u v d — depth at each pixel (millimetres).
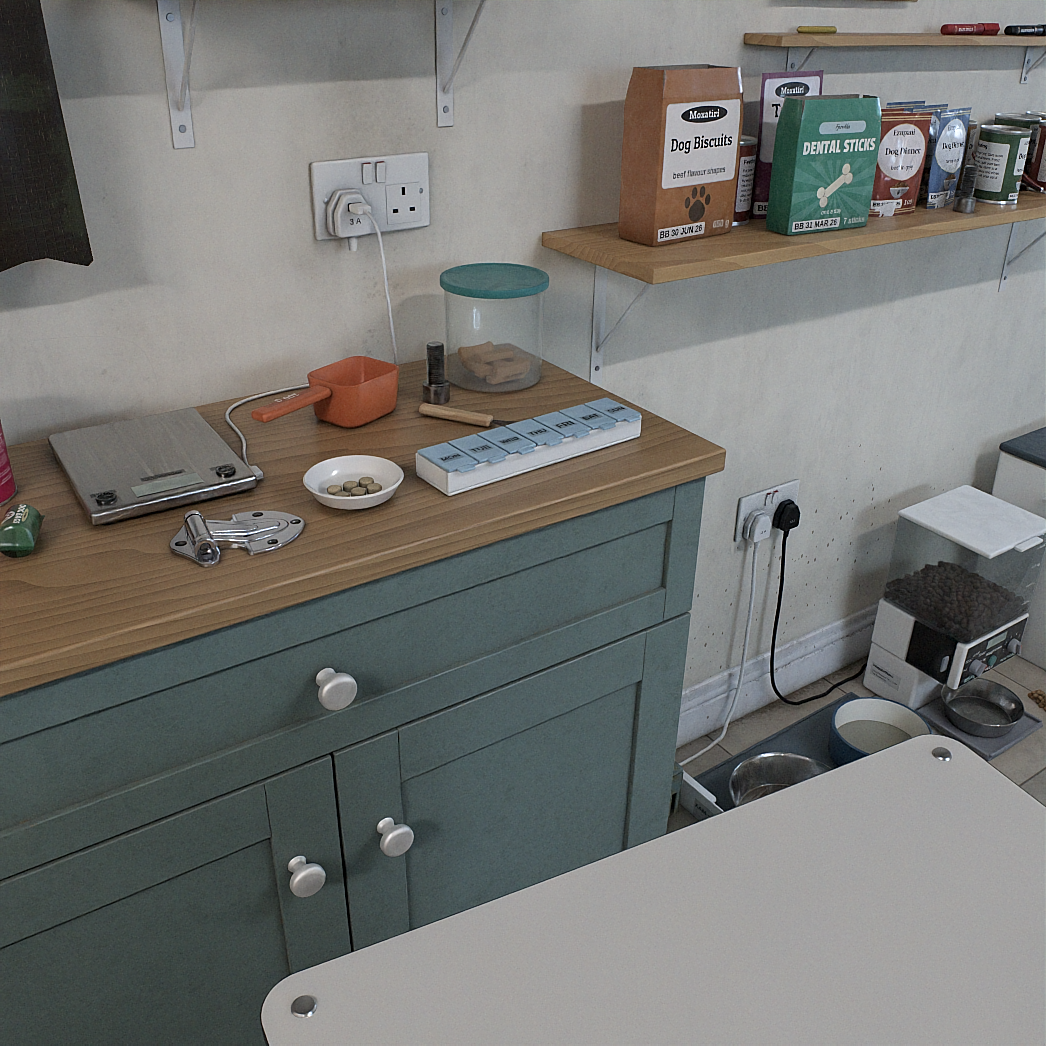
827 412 1829
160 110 1017
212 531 861
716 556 1813
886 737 1949
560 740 1124
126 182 1027
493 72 1205
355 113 1132
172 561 844
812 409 1801
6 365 1032
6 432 1058
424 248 1249
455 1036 452
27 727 755
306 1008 462
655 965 487
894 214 1471
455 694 995
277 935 1000
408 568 884
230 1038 1022
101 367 1088
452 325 1316
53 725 767
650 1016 462
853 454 1925
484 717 1031
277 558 851
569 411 1067
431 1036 452
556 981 478
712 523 1770
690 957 491
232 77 1043
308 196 1141
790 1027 457
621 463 1022
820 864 544
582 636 1065
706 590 1836
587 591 1052
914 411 1985
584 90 1284
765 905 519
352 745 951
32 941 841
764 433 1753
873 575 2140
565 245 1299
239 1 1017
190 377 1148
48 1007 877
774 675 2044
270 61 1058
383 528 898
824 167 1320
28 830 790
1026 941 498
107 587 807
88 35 953
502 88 1220
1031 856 548
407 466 1010
